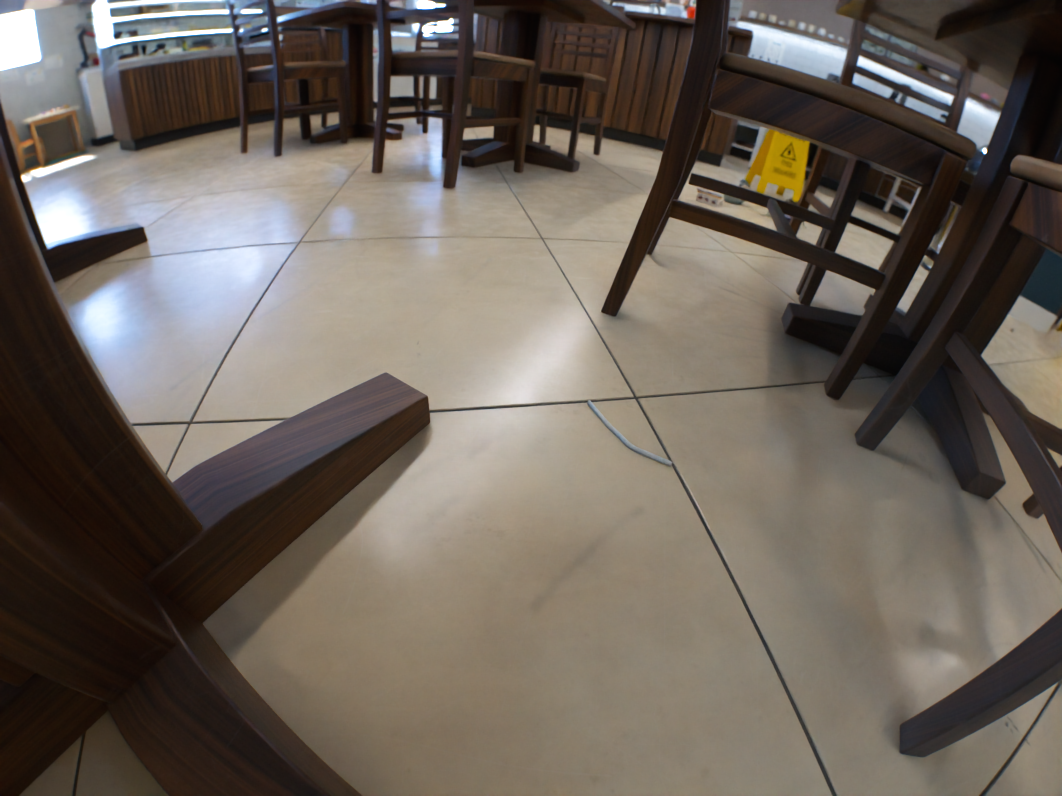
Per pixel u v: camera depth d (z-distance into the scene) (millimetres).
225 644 252
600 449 485
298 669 254
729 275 997
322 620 290
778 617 331
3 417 110
